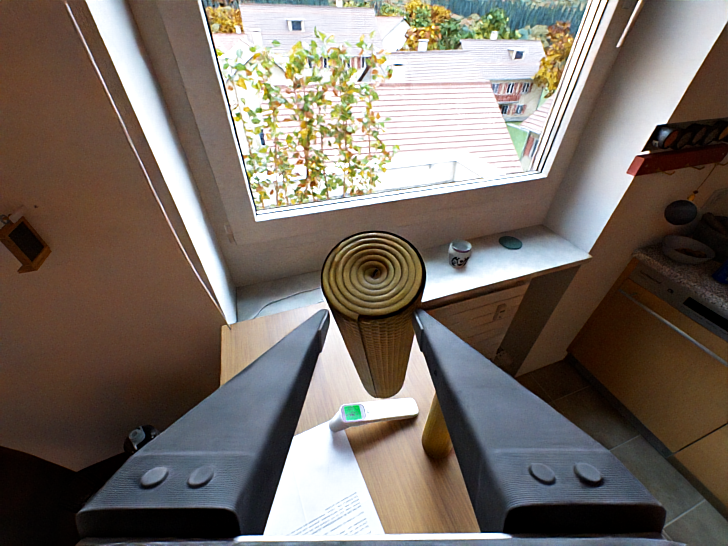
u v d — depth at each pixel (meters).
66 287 0.607
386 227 1.110
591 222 1.202
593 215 1.189
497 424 0.074
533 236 1.332
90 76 0.437
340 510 0.482
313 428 0.578
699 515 1.347
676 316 1.292
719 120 1.000
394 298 0.161
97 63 0.432
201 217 0.771
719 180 1.246
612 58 1.003
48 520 0.740
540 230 1.372
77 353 0.707
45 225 0.530
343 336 0.205
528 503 0.054
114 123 0.478
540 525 0.055
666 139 0.910
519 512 0.054
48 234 0.540
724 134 1.004
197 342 0.812
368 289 0.166
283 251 1.021
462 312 1.354
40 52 0.407
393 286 0.165
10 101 0.425
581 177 1.202
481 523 0.066
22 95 0.426
